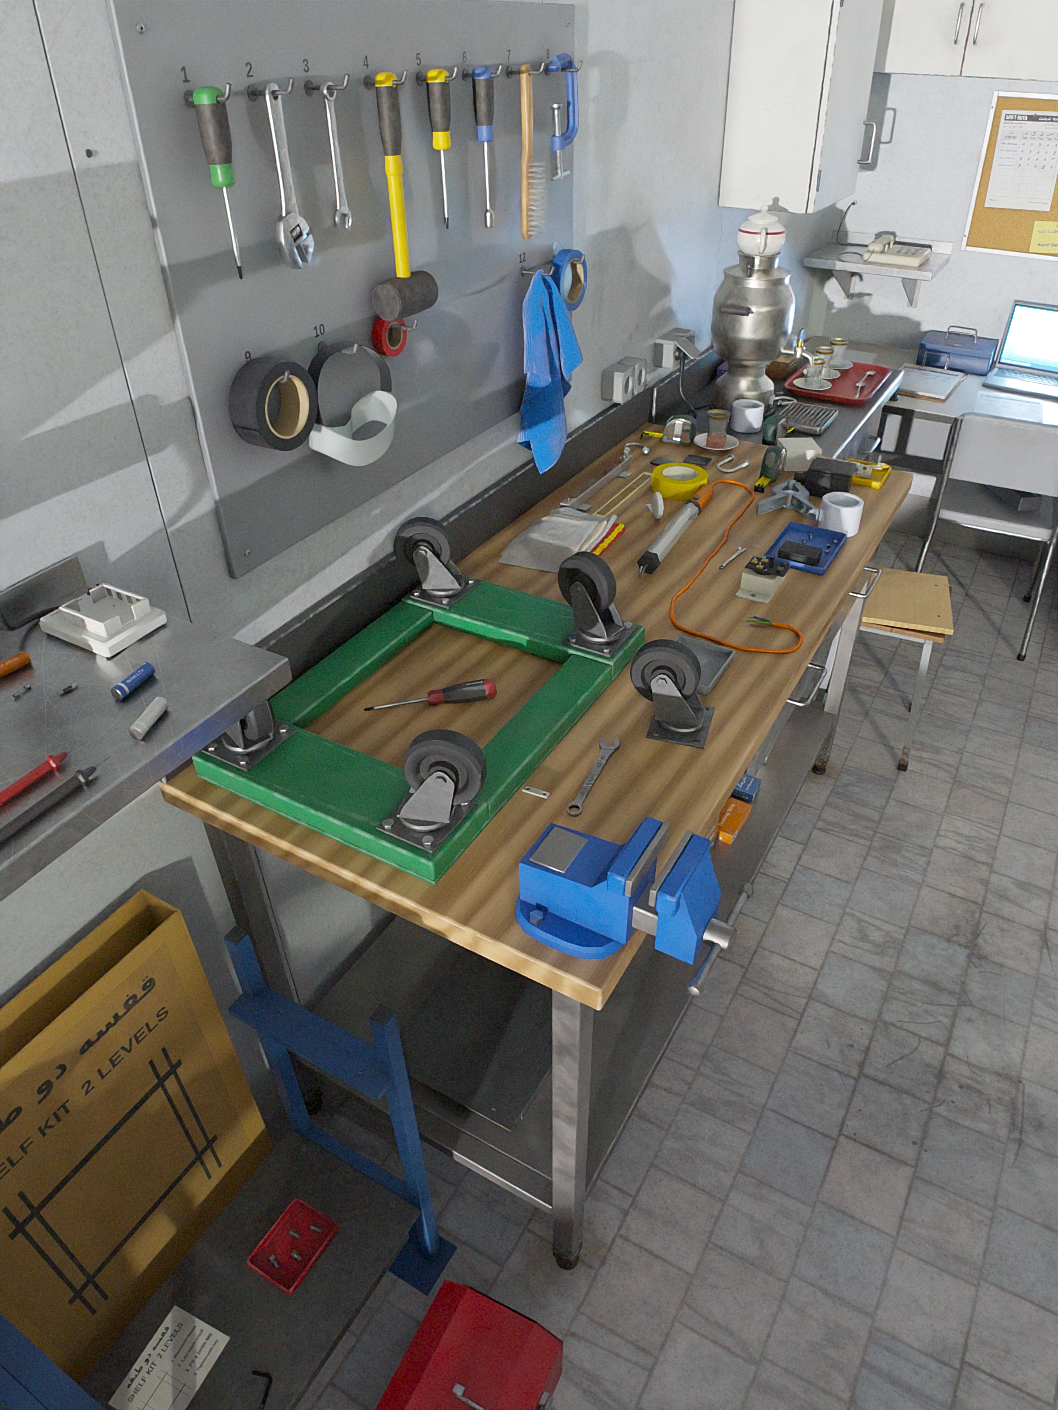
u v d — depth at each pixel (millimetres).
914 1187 1680
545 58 1532
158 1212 1393
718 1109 1817
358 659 1448
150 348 1063
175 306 1059
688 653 1289
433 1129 1566
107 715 869
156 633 986
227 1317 1323
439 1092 1622
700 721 1338
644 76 1871
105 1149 1245
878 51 2719
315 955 1779
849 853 2373
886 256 3027
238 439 1207
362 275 1315
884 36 2689
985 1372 1428
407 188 1339
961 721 2809
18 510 980
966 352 3156
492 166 1499
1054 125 2825
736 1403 1408
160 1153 1356
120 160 955
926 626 2375
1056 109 2800
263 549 1310
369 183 1268
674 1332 1495
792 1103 1824
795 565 1732
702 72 2099
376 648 1473
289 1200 1465
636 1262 1587
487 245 1555
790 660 1495
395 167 1245
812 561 1721
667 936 980
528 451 1924
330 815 1160
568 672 1412
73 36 867
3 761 816
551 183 1667
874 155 3148
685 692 1311
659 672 1303
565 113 1636
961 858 2351
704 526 1889
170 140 983
